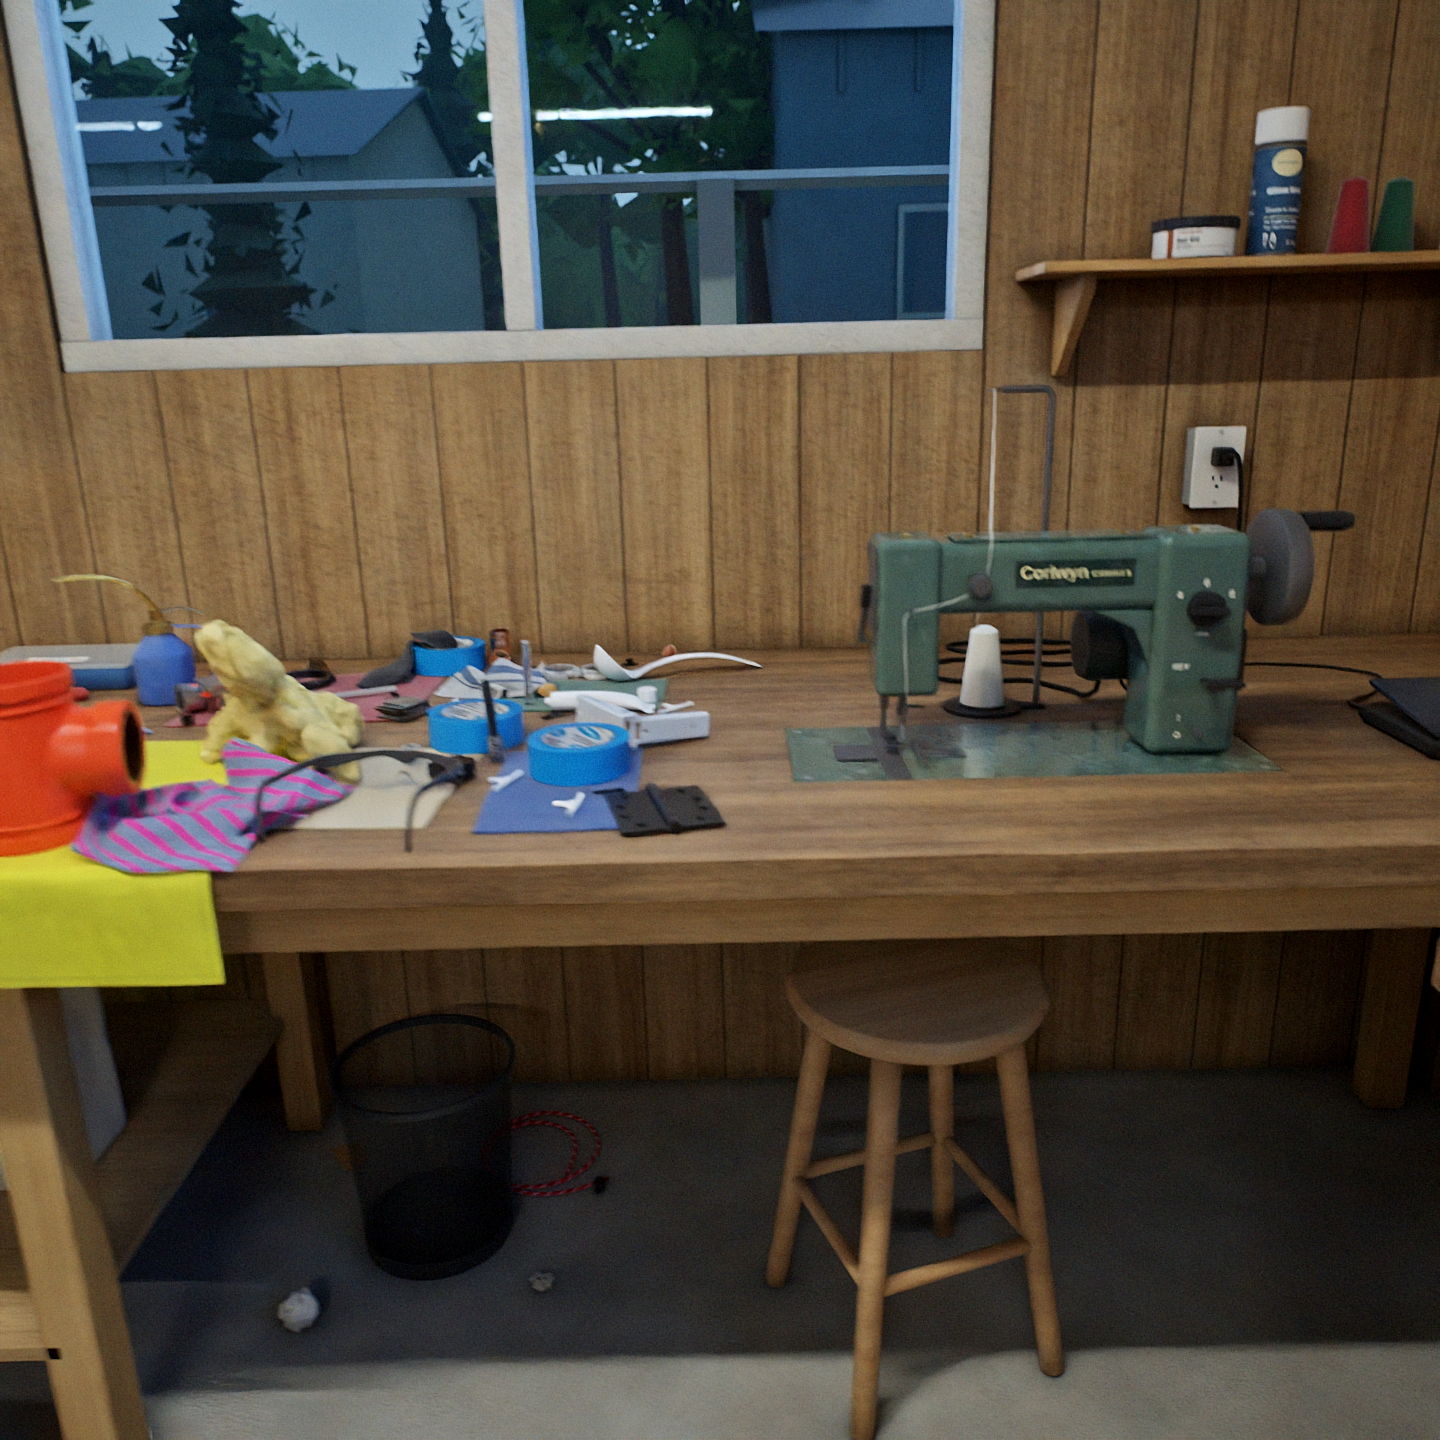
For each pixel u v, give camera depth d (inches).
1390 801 46.95
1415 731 52.75
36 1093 47.94
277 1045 78.14
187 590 74.76
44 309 70.04
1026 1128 56.05
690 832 45.59
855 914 46.56
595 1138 78.43
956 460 72.48
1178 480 72.82
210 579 74.57
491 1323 63.39
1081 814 46.40
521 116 67.66
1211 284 69.62
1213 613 49.98
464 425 71.90
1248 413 71.69
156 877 42.98
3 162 67.80
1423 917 46.58
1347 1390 58.03
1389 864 42.97
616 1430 56.82
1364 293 69.77
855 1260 56.53
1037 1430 56.26
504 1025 83.50
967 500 73.16
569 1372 60.17
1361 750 53.03
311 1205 72.78
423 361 71.23
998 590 51.08
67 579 63.16
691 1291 65.23
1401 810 46.00
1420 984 76.85
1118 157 67.70
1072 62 66.33
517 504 73.24
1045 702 61.70
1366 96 66.82
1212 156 67.69
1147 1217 69.98
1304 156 63.96
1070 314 66.76
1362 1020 79.92
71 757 44.79
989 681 59.61
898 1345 61.31
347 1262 68.03
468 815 47.93
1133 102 66.90
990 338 70.48
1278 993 82.76
